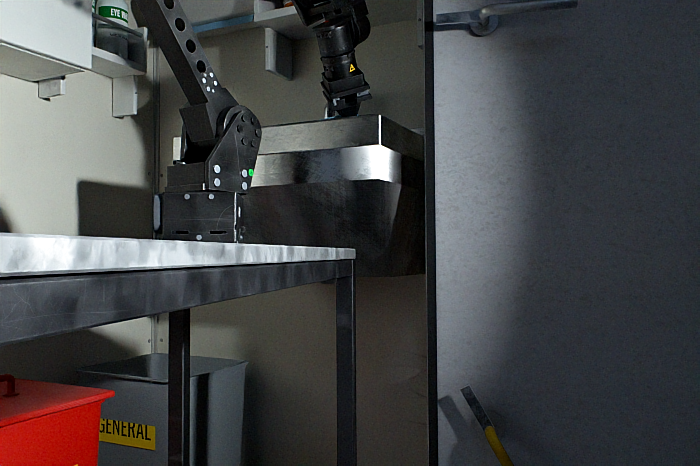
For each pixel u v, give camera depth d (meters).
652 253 0.926
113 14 1.420
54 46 1.154
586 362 0.939
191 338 1.568
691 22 0.927
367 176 0.962
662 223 0.924
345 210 1.028
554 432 0.944
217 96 0.781
